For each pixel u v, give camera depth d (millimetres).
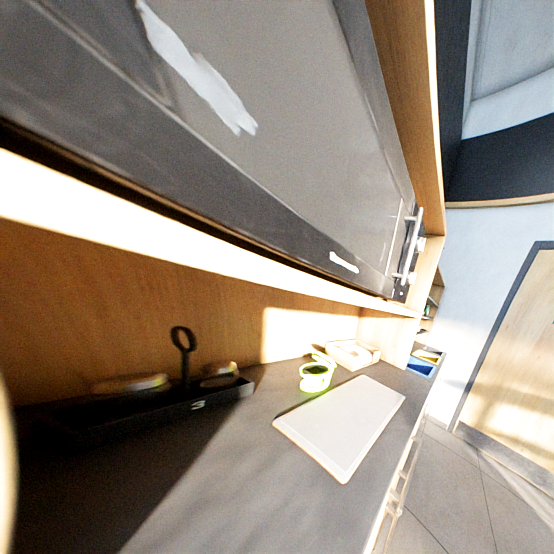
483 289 1324
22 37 94
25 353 282
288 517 206
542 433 1292
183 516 203
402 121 315
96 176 139
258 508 210
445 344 1517
